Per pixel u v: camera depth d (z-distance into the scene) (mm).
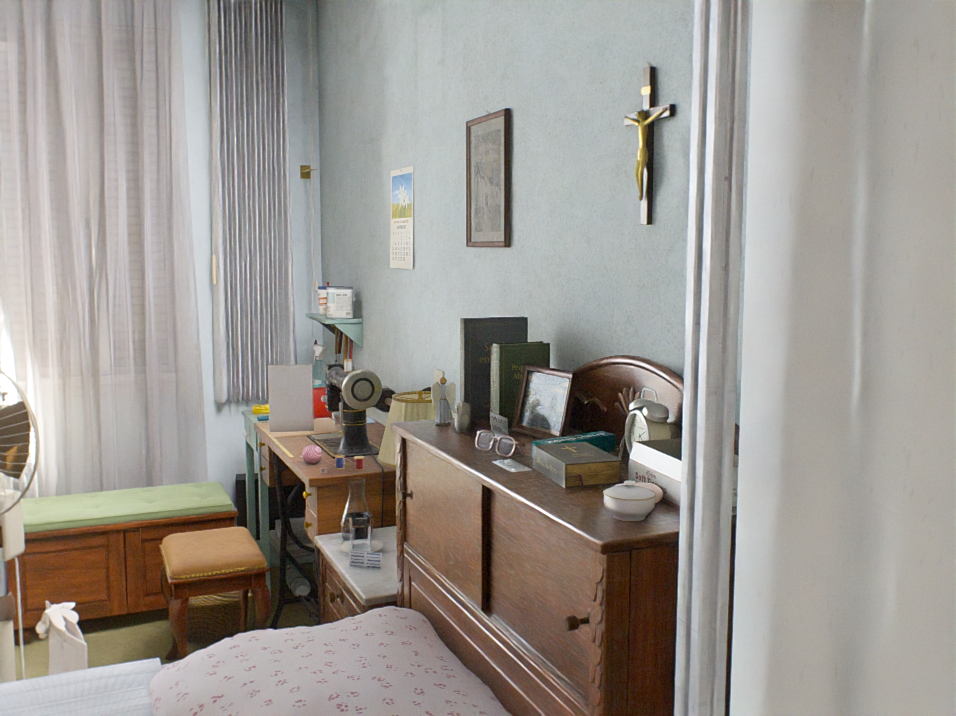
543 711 1517
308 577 3479
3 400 2079
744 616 511
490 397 2130
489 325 2166
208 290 4094
